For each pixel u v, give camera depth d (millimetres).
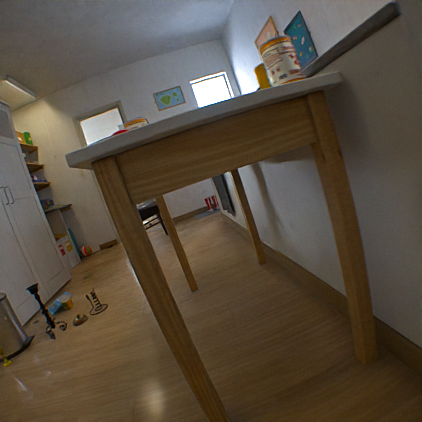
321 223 796
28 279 1940
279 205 1113
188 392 713
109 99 3671
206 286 1429
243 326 961
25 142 3311
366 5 1233
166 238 3094
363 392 509
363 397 497
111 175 434
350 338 698
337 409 497
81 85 3578
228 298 1215
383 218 506
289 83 428
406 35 295
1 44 2016
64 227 3386
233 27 3165
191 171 465
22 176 2350
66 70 3088
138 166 450
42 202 3343
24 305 1756
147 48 3373
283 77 472
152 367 880
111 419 668
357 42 386
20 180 2293
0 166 2003
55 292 2260
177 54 3724
